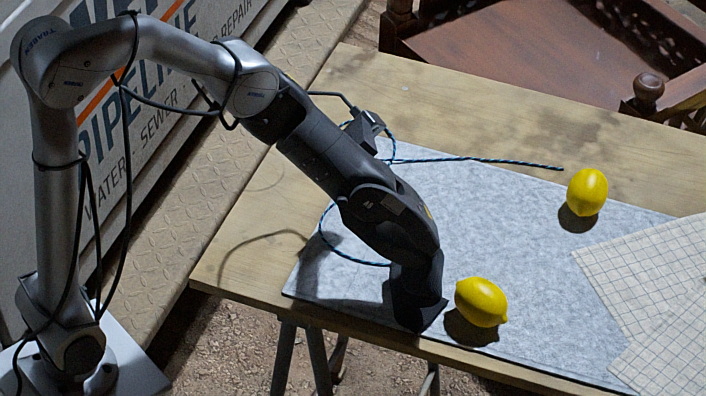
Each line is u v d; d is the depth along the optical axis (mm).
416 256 1271
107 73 1023
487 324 1311
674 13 2468
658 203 1499
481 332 1332
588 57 2338
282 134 1240
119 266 1126
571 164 1550
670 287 1386
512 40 2371
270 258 1414
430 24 2403
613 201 1494
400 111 1620
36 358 1306
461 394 2234
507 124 1606
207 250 1421
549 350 1314
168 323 2344
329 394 1534
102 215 1730
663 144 1585
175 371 2256
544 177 1530
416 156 1547
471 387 2246
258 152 2138
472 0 2472
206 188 2064
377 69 1687
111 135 1684
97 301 1175
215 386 2234
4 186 1422
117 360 1329
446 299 1357
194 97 1962
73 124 1067
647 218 1473
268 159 1542
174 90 1863
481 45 2355
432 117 1612
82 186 1093
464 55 2329
